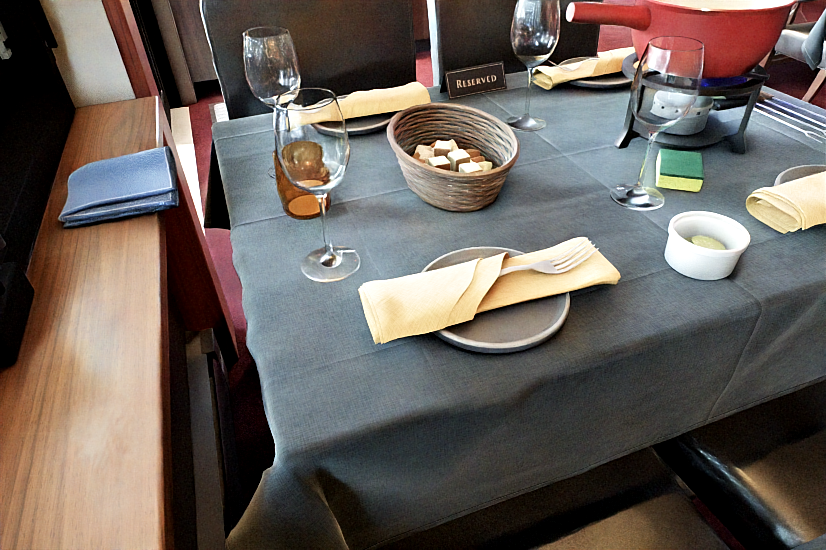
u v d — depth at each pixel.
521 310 0.577
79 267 0.652
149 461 0.442
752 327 0.605
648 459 0.754
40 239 0.702
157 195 0.747
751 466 0.740
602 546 0.662
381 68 1.278
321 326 0.585
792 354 0.685
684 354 0.586
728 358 0.628
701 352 0.597
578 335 0.562
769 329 0.618
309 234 0.723
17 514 0.411
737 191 0.771
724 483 0.747
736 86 0.775
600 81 1.092
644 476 0.732
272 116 1.040
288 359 0.550
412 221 0.739
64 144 1.001
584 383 0.552
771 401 0.819
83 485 0.428
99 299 0.604
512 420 0.530
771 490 0.713
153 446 0.453
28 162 0.765
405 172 0.797
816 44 1.932
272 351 0.559
